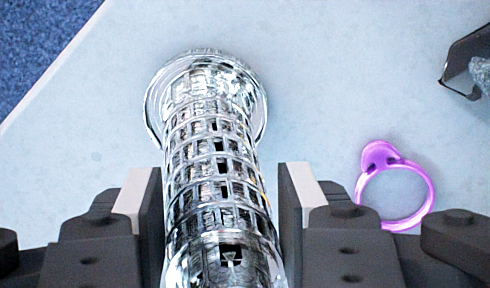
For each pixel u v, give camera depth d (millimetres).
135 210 134
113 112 236
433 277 118
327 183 162
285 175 155
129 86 232
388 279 87
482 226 118
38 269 119
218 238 153
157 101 229
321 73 228
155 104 229
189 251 154
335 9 219
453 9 217
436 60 224
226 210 162
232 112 204
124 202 139
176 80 225
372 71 227
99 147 242
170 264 156
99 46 227
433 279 118
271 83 230
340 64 226
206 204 162
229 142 191
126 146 241
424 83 227
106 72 230
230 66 223
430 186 236
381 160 233
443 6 217
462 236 114
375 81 228
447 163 239
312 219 124
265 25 222
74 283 88
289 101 232
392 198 246
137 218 133
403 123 234
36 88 235
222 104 209
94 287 88
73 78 232
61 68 231
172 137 201
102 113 237
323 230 104
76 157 244
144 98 234
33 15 1000
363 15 219
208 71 223
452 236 114
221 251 156
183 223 161
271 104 233
